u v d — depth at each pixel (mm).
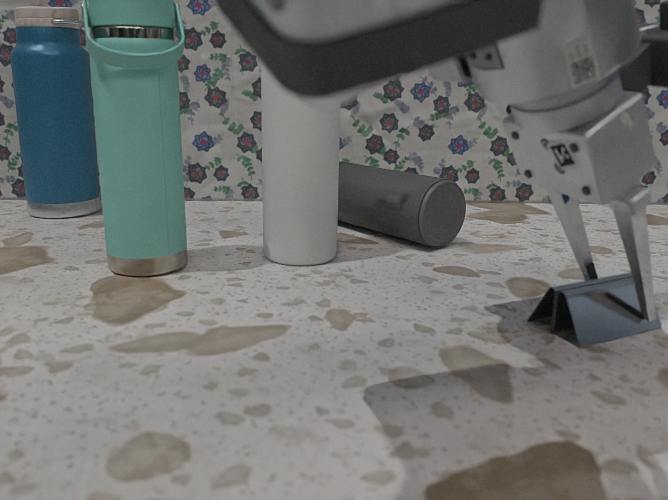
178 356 398
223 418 329
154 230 538
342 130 856
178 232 557
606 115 361
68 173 741
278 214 577
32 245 638
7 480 274
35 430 313
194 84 827
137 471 283
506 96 356
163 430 316
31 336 422
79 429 315
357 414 335
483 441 312
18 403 337
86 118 747
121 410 334
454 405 346
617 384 373
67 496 265
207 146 851
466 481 281
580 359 406
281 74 206
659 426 328
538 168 414
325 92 204
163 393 352
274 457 296
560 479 283
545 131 373
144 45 496
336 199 594
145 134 514
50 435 309
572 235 464
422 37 205
